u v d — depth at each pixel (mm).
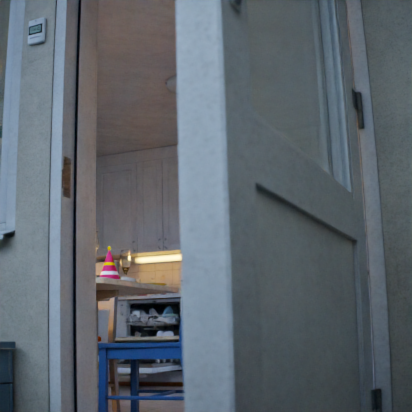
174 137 6843
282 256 1063
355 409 1447
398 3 1747
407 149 1676
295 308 1100
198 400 816
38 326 2015
